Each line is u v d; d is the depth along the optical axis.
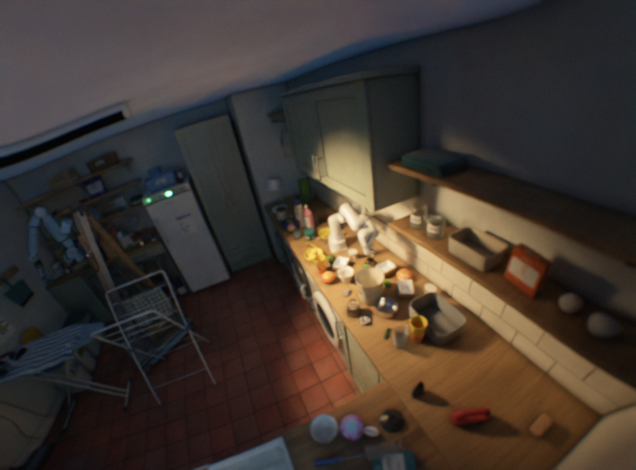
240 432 1.701
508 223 0.874
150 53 0.426
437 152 0.990
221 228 3.129
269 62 0.995
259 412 1.821
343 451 0.825
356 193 1.356
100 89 0.537
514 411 0.777
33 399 1.793
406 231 1.199
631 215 0.489
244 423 1.759
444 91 0.919
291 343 2.340
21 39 0.234
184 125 2.841
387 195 1.237
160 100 1.207
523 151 0.719
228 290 3.196
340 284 1.611
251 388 2.010
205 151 2.643
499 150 0.804
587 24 0.464
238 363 2.246
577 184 0.591
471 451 0.715
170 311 2.087
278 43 0.671
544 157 0.659
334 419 0.872
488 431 0.751
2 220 2.077
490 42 0.658
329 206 2.632
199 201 3.051
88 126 0.816
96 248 1.788
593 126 0.510
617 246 0.419
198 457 1.561
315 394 1.877
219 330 2.638
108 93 0.614
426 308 1.304
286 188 3.027
